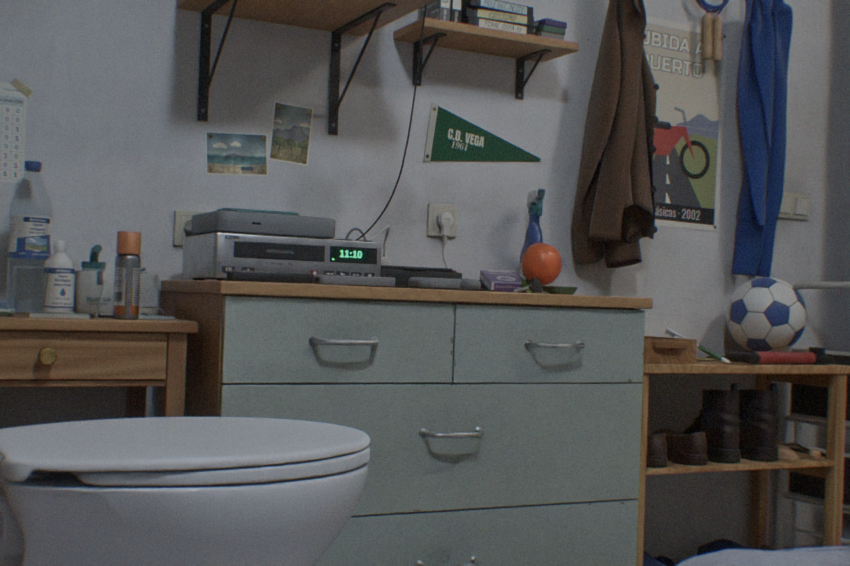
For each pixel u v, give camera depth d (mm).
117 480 1458
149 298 2306
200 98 2521
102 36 2428
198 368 2207
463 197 2837
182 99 2509
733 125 3238
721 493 3231
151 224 2480
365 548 2193
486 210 2868
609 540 2459
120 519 1474
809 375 3077
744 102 3157
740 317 3051
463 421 2289
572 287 2696
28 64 2360
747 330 3042
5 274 2343
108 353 2055
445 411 2270
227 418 1931
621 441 2470
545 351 2379
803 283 3231
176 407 2112
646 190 2877
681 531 3165
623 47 2892
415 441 2240
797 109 3351
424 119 2785
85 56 2413
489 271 2729
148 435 1669
